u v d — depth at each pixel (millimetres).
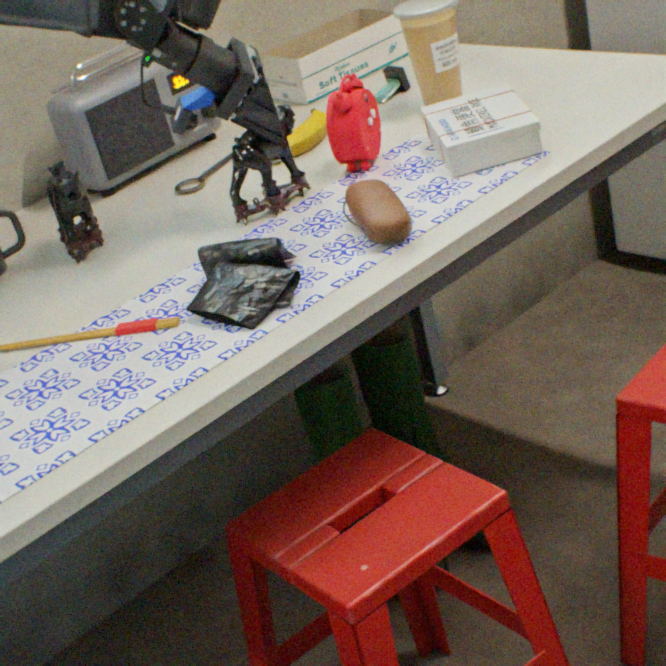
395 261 1509
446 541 1515
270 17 2209
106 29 1551
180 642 2158
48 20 1518
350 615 1449
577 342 2692
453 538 1521
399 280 1475
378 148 1800
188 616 2212
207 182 1888
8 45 1906
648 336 2648
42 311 1621
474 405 2574
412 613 1940
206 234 1716
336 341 1470
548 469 2334
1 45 1898
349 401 2104
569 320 2778
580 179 1703
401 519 1558
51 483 1257
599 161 1673
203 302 1483
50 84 1963
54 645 2203
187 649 2139
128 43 1621
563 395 2531
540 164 1656
